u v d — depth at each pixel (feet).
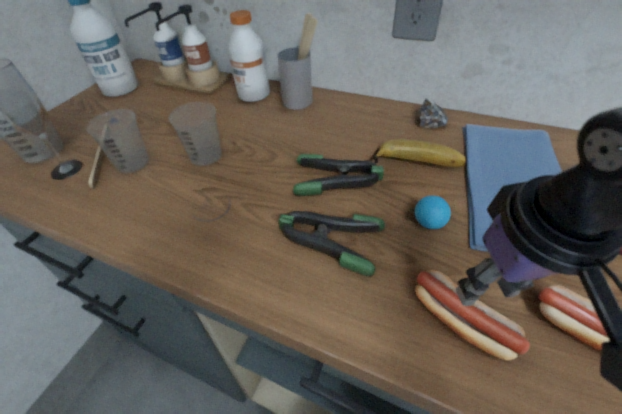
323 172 2.039
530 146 2.037
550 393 1.166
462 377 1.217
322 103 2.598
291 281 1.535
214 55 3.037
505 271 0.836
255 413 3.719
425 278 1.357
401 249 1.616
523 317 1.353
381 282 1.501
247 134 2.372
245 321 1.466
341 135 2.291
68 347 3.691
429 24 2.129
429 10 2.078
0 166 2.303
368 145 2.195
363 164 1.958
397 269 1.542
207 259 1.650
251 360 2.870
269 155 2.189
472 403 1.160
